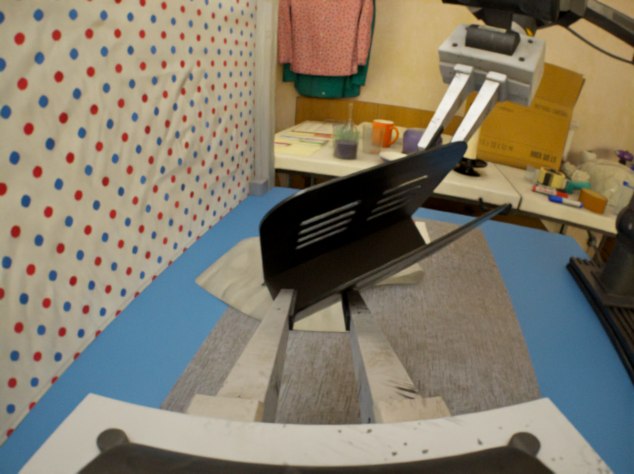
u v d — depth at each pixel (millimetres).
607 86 1128
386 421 63
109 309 364
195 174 531
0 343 195
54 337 269
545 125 999
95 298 337
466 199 909
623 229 397
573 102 912
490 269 537
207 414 62
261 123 730
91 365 299
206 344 358
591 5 227
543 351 359
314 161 940
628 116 1146
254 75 667
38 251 245
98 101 288
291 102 1707
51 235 261
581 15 232
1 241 198
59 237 272
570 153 1375
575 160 1381
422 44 1371
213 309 415
